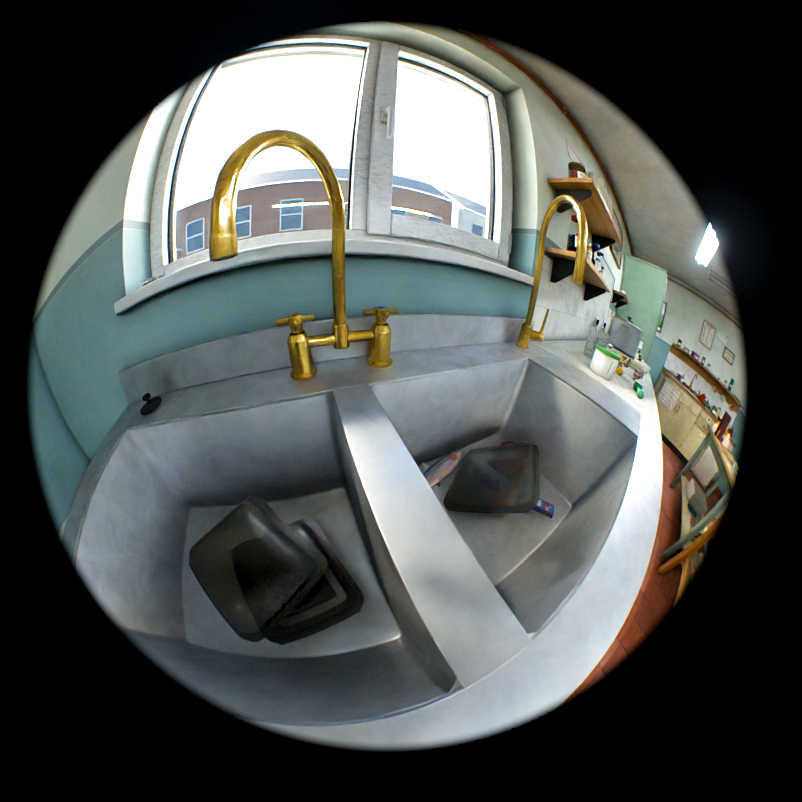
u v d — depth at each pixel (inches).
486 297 20.64
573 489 14.42
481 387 18.90
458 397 18.17
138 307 7.34
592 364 19.31
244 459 12.72
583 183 8.66
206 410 10.09
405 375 14.95
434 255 14.99
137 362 9.09
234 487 13.55
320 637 6.29
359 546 13.53
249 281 11.79
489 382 19.08
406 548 5.20
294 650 4.76
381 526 5.87
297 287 13.63
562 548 7.04
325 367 15.64
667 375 35.87
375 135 9.76
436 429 19.24
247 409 11.19
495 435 25.26
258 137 2.30
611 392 14.26
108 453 4.16
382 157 11.64
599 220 14.29
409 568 4.60
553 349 25.15
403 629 6.57
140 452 7.80
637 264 29.39
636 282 33.56
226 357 12.81
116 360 7.34
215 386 12.59
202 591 6.01
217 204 2.90
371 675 2.45
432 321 18.42
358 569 11.75
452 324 19.44
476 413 20.80
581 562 3.79
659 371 47.72
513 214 19.69
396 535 5.60
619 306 44.97
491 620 2.70
